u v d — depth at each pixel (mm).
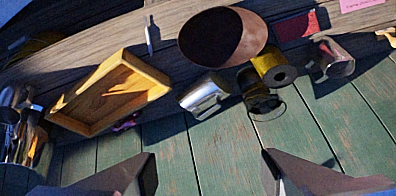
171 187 672
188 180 673
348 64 673
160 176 704
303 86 775
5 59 1040
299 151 641
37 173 634
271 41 685
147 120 848
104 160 797
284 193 104
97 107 759
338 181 82
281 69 626
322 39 678
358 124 638
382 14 655
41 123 716
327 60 639
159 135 804
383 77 707
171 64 697
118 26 591
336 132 644
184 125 803
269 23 633
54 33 975
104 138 861
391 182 75
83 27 1010
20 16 1201
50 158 711
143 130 836
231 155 691
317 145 636
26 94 652
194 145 745
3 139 631
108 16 995
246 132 726
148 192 116
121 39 618
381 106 649
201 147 734
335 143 625
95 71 649
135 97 751
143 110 811
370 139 600
